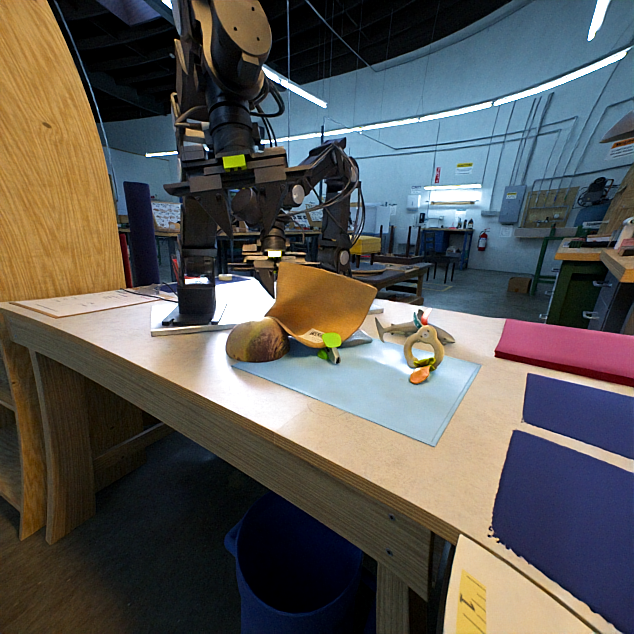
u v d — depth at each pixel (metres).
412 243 8.196
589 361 0.663
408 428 0.450
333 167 0.883
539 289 5.656
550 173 6.981
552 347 0.730
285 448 0.430
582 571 0.303
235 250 7.755
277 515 0.880
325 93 9.340
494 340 0.808
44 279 1.073
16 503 1.228
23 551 1.189
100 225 1.158
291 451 0.425
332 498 0.415
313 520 0.899
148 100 12.782
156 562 1.087
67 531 1.202
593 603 0.287
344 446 0.413
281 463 0.458
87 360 0.777
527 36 6.973
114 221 1.189
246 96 0.435
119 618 0.994
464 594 0.268
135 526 1.195
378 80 8.480
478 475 0.376
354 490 0.391
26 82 1.023
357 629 0.946
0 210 0.998
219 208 0.459
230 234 0.469
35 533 1.230
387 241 8.794
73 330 0.787
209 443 0.554
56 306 0.960
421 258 4.123
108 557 1.119
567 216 6.945
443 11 7.554
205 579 1.036
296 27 7.812
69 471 1.150
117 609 1.009
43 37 1.049
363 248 2.980
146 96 12.722
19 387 1.088
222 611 0.972
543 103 6.915
